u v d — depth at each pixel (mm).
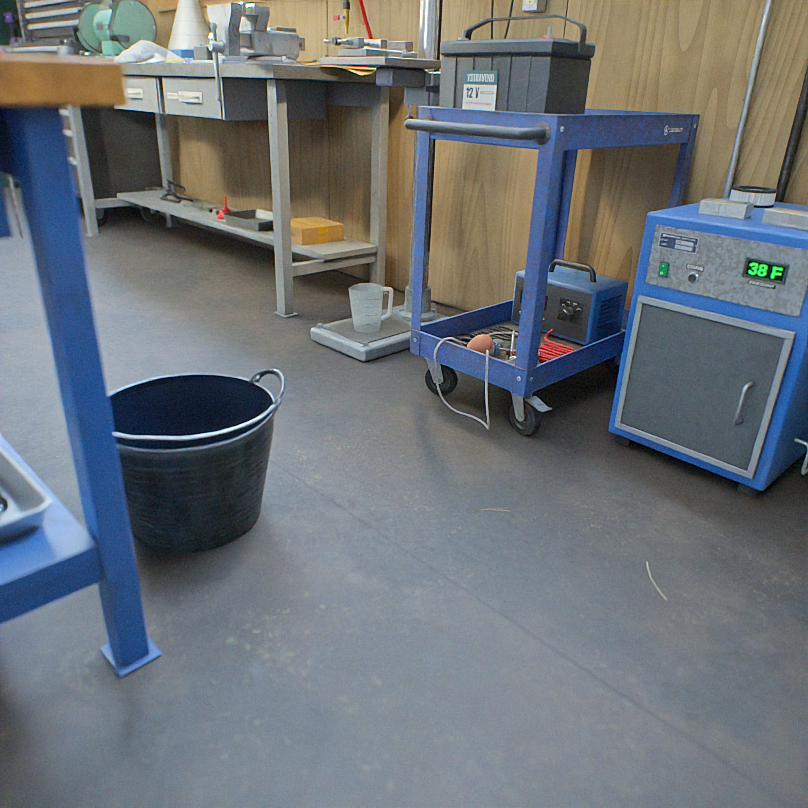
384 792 897
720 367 1528
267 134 3475
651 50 2009
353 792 896
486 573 1310
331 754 946
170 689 1038
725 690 1069
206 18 3585
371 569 1310
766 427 1488
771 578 1322
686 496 1584
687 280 1539
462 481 1614
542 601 1243
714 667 1111
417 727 990
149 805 871
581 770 935
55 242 796
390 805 881
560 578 1303
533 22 2255
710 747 975
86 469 917
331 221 3033
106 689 1034
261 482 1381
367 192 3055
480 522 1463
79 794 882
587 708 1030
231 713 1002
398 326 2472
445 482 1607
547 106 1509
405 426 1866
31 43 4129
